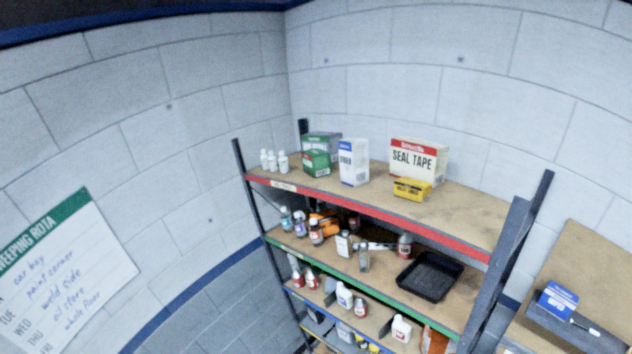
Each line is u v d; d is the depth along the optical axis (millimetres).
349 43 530
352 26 468
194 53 338
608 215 629
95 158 300
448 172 823
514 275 1008
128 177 451
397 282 915
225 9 275
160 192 604
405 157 709
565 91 432
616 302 786
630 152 457
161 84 333
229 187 876
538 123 545
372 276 970
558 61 373
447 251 1109
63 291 385
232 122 679
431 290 954
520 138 608
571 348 1060
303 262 1619
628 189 535
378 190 710
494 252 555
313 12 429
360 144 611
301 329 1818
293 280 1321
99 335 594
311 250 1034
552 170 633
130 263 625
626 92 342
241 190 940
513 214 463
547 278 899
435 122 695
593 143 503
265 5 354
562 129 522
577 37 293
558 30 300
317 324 1718
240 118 695
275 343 1775
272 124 841
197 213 809
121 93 243
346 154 627
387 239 1122
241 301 1313
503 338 1265
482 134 656
